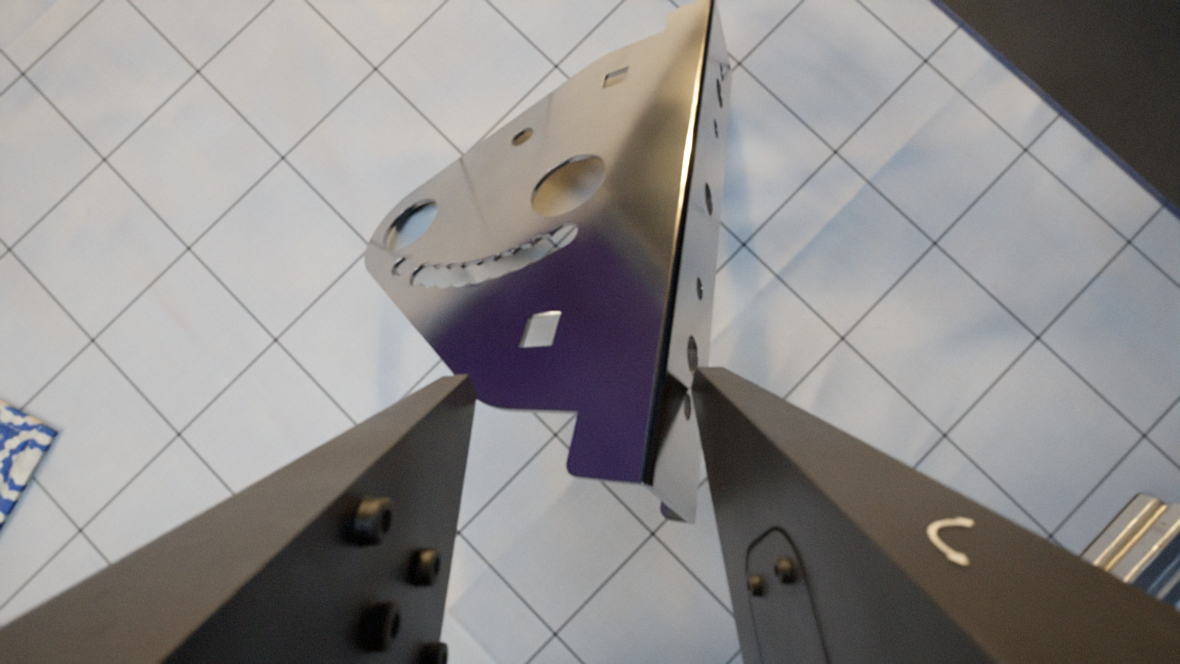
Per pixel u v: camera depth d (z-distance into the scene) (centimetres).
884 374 20.8
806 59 21.8
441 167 21.8
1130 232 21.0
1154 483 20.3
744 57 21.9
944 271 21.0
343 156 22.0
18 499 21.2
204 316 21.6
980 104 21.5
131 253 21.9
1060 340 20.7
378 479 6.4
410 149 21.9
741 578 8.1
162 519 21.0
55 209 22.1
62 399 21.5
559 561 20.6
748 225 21.4
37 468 21.3
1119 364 20.6
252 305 21.6
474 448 21.0
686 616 20.3
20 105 22.4
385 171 21.9
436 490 8.7
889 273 21.1
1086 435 20.5
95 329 21.7
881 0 21.9
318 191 21.9
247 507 5.2
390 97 22.1
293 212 21.8
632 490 20.7
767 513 6.7
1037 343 20.8
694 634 20.3
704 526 20.5
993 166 21.3
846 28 21.9
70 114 22.4
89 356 21.6
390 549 6.7
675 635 20.3
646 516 20.6
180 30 22.5
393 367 21.3
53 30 22.7
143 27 22.6
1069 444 20.5
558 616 20.4
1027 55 96.6
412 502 7.5
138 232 21.9
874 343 20.9
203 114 22.2
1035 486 20.4
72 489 21.2
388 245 21.6
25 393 21.5
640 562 20.5
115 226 22.0
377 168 21.9
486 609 20.5
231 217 21.9
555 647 20.3
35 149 22.3
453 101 22.0
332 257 21.7
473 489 20.8
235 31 22.5
